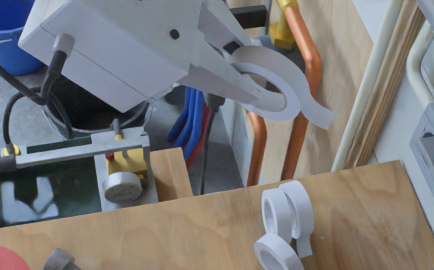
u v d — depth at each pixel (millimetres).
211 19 438
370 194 752
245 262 693
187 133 1761
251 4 1313
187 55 369
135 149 1143
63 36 343
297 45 959
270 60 428
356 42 826
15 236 694
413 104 737
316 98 1016
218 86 430
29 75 1984
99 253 689
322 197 747
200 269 685
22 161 1067
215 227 716
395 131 796
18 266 596
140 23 349
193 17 385
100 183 1137
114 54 355
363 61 815
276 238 646
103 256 687
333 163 985
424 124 625
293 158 997
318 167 1058
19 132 1851
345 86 889
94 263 681
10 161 1058
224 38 452
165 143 1857
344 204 743
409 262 701
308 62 841
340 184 759
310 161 1095
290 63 431
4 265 595
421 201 752
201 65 405
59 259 648
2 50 1853
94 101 1871
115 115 1902
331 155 988
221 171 1811
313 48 847
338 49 892
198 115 1624
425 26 637
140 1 353
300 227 672
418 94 662
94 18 333
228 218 724
